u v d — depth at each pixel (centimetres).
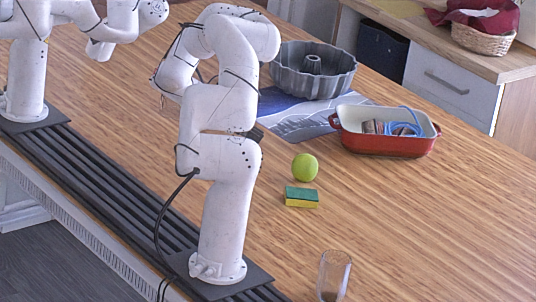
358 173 341.6
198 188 324.7
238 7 299.4
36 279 427.0
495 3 422.6
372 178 340.0
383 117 362.4
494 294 296.4
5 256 437.0
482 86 405.2
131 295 425.0
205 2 439.3
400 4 439.8
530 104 412.9
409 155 349.6
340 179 337.4
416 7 438.3
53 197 313.2
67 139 332.9
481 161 356.0
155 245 270.9
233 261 279.3
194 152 268.9
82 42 397.5
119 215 300.9
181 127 272.8
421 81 425.4
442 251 310.8
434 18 429.6
